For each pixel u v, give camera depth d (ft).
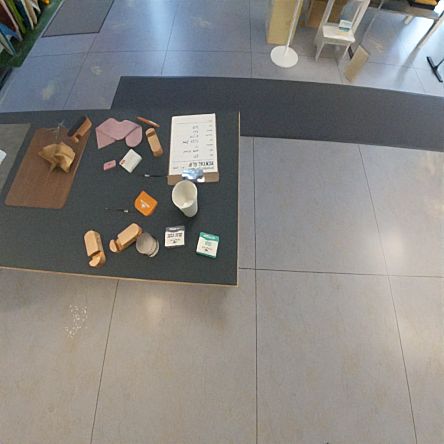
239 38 7.269
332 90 6.321
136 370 3.846
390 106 6.113
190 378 3.803
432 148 5.571
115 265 1.935
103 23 7.788
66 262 1.946
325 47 7.109
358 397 3.650
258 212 4.932
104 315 4.180
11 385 3.721
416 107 6.120
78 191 2.211
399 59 6.961
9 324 4.102
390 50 7.133
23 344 3.976
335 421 3.535
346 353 3.906
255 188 5.151
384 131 5.764
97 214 2.115
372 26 7.656
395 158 5.458
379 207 4.956
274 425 3.539
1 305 4.231
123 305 4.246
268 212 4.930
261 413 3.605
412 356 3.850
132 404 3.658
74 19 7.975
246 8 7.987
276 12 6.261
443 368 3.754
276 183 5.196
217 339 4.026
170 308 4.225
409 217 4.861
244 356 3.921
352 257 4.545
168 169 2.278
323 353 3.916
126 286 4.377
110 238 2.025
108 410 3.620
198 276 1.896
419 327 4.026
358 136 5.692
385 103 6.154
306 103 6.119
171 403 3.667
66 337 4.033
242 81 6.452
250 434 3.499
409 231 4.738
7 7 6.850
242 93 6.266
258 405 3.647
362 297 4.253
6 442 3.399
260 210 4.949
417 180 5.220
